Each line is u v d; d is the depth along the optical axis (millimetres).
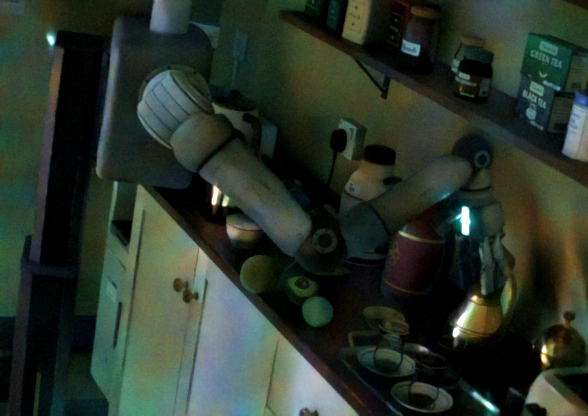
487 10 2544
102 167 2154
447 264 2443
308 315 2332
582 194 2270
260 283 2427
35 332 2292
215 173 1998
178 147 1994
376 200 2033
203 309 2758
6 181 3670
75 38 2198
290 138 3351
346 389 2134
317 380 2258
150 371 3063
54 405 2356
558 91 2178
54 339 2303
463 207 2105
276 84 3431
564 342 2068
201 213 2841
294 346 2312
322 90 3190
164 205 2921
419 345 2321
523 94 2277
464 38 2439
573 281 2290
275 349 2415
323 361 2218
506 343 2431
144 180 2179
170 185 2193
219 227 2799
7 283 3794
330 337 2325
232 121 3009
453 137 2656
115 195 3478
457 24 2643
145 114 1994
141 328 3121
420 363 2058
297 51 3319
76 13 3576
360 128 2979
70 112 2172
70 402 3616
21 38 3528
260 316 2477
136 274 3155
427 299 2539
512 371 2314
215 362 2698
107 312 3527
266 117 3485
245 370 2558
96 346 3620
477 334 2306
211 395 2717
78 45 2146
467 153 2055
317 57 3216
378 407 2079
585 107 2026
